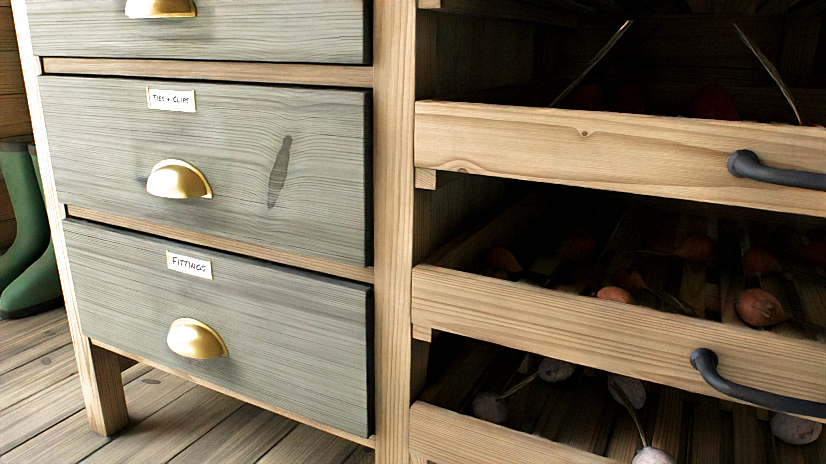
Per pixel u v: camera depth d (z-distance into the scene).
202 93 0.619
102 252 0.781
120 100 0.681
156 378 1.105
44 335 1.254
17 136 1.476
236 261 0.666
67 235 0.810
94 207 0.762
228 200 0.644
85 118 0.721
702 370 0.437
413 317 0.575
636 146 0.436
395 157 0.543
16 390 1.054
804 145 0.386
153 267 0.739
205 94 0.617
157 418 0.987
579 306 0.492
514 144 0.479
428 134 0.512
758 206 0.409
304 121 0.567
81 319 0.853
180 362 0.768
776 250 0.738
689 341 0.457
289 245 0.621
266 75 0.590
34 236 1.465
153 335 0.780
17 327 1.287
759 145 0.398
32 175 1.422
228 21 0.576
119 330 0.814
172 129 0.654
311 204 0.592
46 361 1.153
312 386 0.665
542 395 1.074
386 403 0.633
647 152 0.434
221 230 0.663
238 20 0.570
